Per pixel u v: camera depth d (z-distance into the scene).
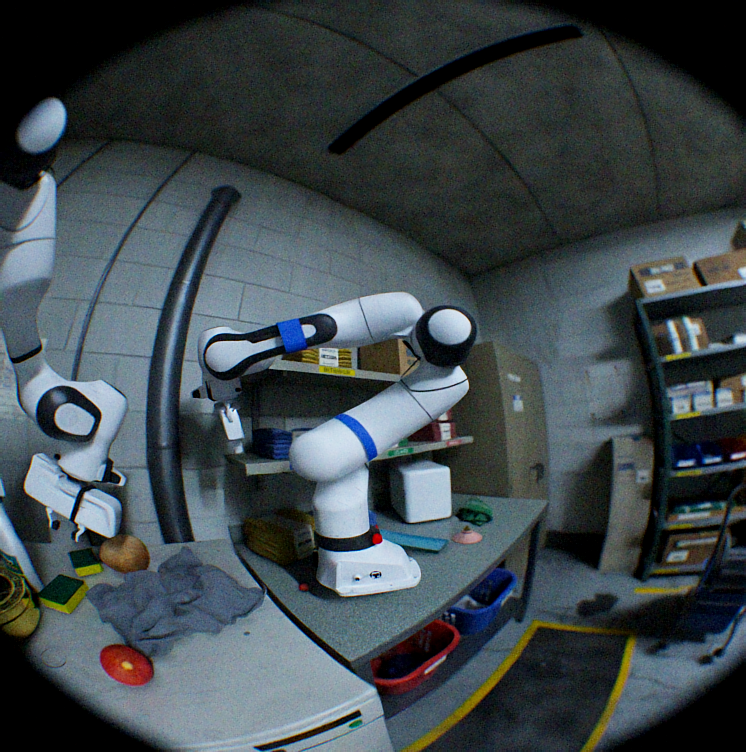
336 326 0.449
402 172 1.127
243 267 0.917
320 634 0.300
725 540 0.286
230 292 0.874
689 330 0.857
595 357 1.628
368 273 1.430
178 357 0.647
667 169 0.522
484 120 0.668
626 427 1.420
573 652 0.462
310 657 0.190
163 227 0.662
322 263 1.210
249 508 0.792
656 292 1.001
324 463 0.390
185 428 0.707
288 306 1.049
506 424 1.235
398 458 1.336
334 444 0.407
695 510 0.738
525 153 0.861
